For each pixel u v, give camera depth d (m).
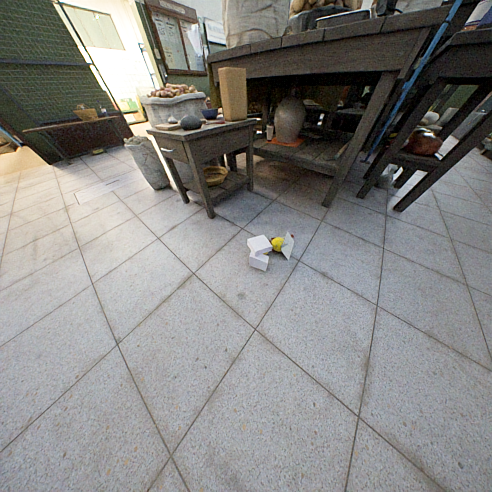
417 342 0.439
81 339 0.465
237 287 0.602
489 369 0.379
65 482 0.273
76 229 0.882
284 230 0.824
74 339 0.465
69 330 0.484
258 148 0.993
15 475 0.276
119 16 3.471
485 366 0.385
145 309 0.540
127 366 0.418
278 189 1.140
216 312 0.534
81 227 0.894
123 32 3.663
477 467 0.271
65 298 0.567
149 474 0.283
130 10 3.554
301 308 0.536
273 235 0.799
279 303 0.553
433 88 0.548
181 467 0.291
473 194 1.094
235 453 0.305
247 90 1.097
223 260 0.695
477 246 0.709
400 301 0.533
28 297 0.569
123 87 4.230
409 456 0.289
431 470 0.274
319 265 0.663
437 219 0.873
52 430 0.323
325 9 0.728
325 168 0.810
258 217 0.906
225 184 0.936
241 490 0.270
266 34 0.641
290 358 0.432
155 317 0.520
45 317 0.513
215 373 0.410
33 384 0.382
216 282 0.619
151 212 0.980
